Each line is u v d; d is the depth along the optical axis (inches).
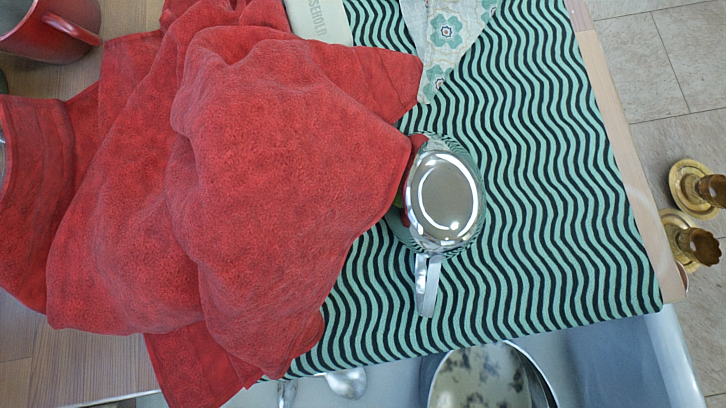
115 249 11.71
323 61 13.74
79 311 12.00
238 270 9.78
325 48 13.77
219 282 9.67
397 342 13.18
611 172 14.46
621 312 13.17
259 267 9.95
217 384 12.96
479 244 13.99
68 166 14.54
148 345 13.51
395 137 11.91
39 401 13.33
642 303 13.15
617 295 13.21
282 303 10.71
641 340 15.08
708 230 43.89
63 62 16.39
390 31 16.46
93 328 12.06
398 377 21.42
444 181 11.23
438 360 19.23
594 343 18.21
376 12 16.75
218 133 9.91
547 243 13.88
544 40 16.01
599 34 51.00
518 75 15.67
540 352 21.40
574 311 13.16
